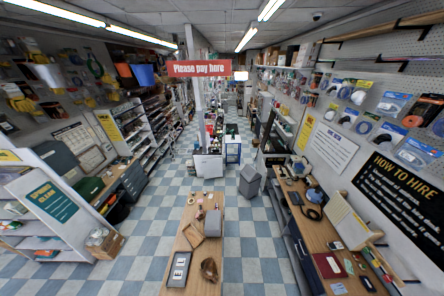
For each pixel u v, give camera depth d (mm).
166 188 3381
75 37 2206
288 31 2529
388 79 1233
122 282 1937
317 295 1413
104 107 2717
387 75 1241
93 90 2370
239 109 7514
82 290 1875
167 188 3380
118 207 2632
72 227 1829
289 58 2722
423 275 1031
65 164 1910
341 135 1757
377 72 1324
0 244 1894
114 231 2181
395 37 1180
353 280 1325
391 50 1209
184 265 1501
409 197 1105
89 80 2425
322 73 1915
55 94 1946
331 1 1279
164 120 4557
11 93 1405
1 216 1557
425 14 846
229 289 1860
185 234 1767
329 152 1966
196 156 3259
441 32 926
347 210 1552
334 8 1448
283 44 3553
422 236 1032
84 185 2096
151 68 1631
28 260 2174
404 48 1120
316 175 2277
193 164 3584
